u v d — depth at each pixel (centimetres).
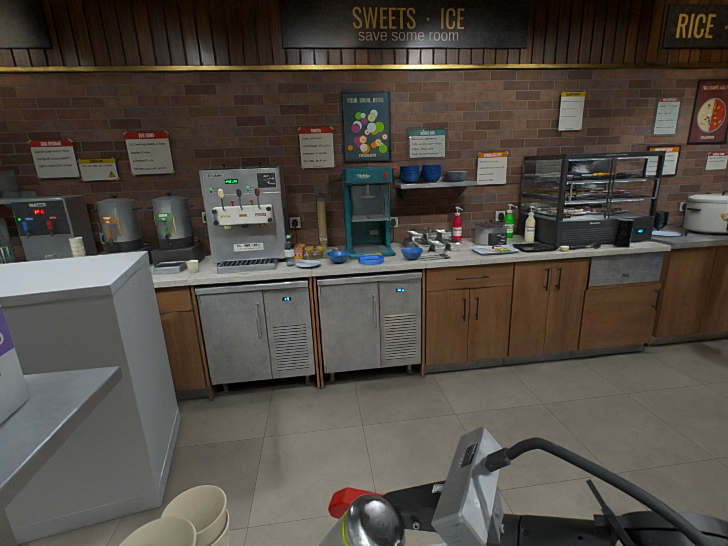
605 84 319.8
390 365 279.0
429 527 33.2
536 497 181.0
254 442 224.5
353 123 300.5
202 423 243.2
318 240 322.1
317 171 307.1
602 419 233.0
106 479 172.5
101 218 259.5
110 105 275.5
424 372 290.7
